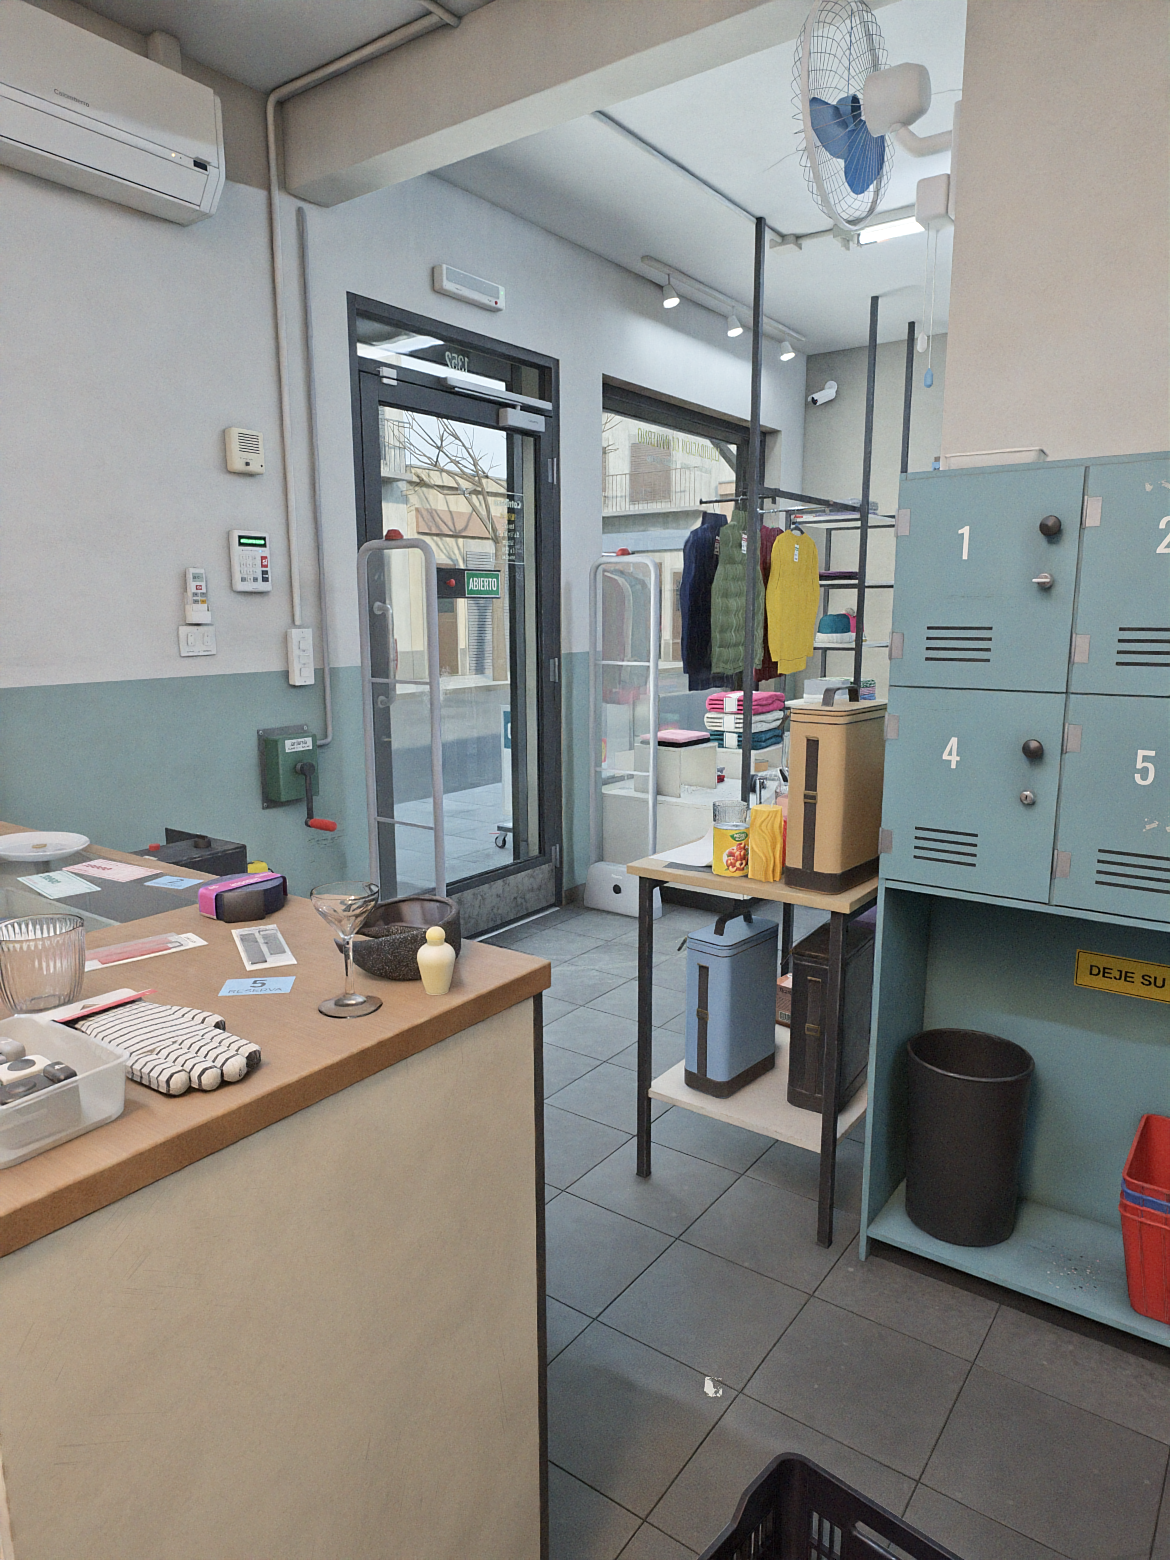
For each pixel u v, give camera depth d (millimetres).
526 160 3301
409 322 3401
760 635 4609
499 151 3235
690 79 2801
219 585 2916
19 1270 666
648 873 2169
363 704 3268
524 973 1072
